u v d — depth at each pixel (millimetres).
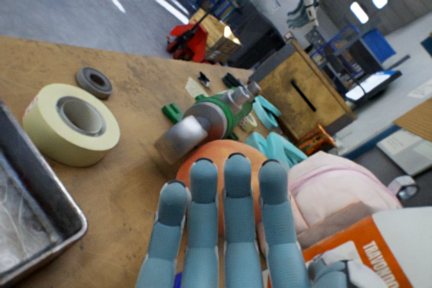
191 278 118
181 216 120
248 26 5775
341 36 11358
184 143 207
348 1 7840
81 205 164
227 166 131
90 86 229
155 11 4110
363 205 248
